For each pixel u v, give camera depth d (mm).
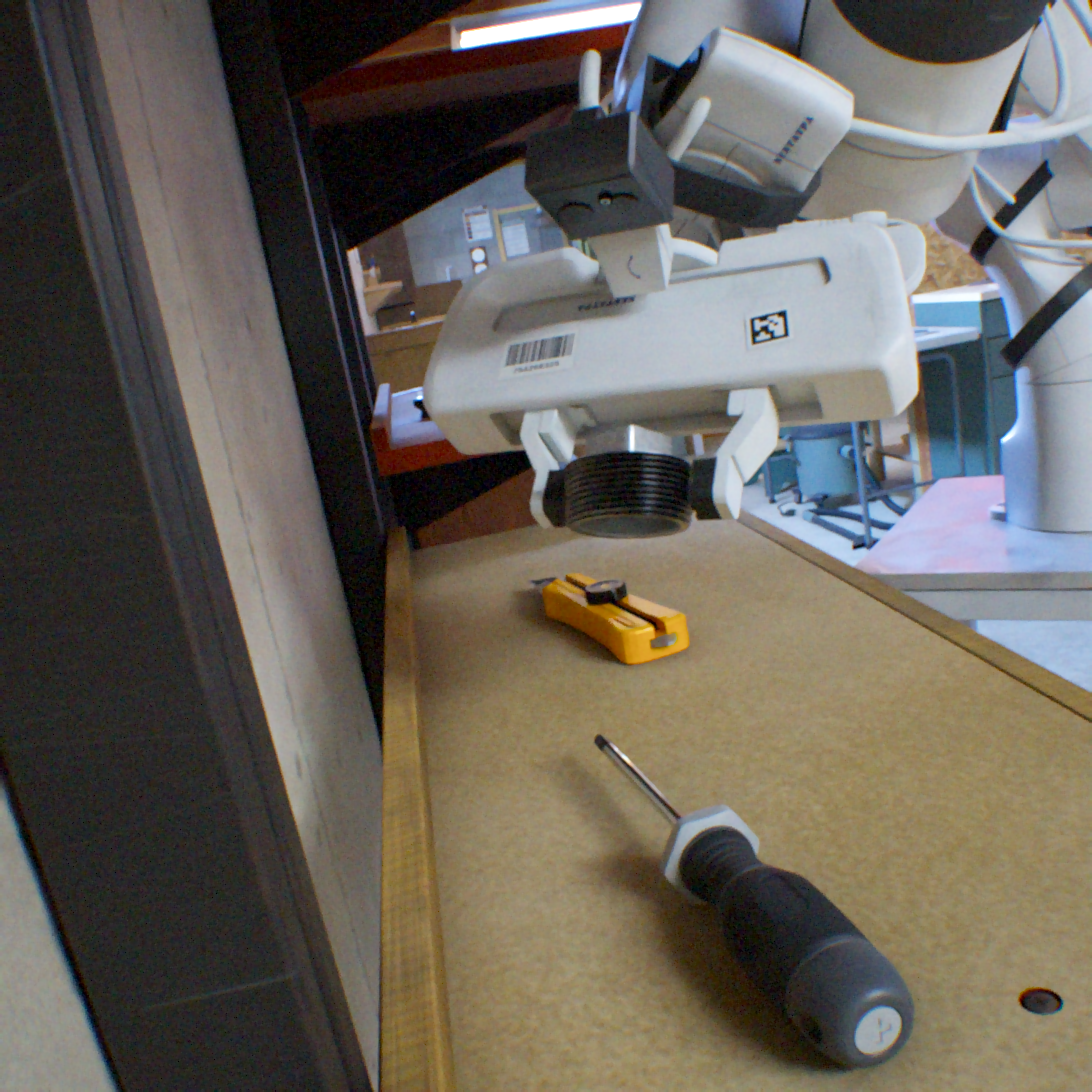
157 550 179
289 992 201
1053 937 283
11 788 193
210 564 207
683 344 402
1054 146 900
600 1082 265
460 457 1043
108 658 182
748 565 700
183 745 187
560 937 332
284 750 476
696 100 399
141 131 441
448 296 6816
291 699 525
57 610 179
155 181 451
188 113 583
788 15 489
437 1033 260
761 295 398
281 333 844
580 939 328
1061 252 975
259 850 195
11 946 178
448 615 719
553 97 1228
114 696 184
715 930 320
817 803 382
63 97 165
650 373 401
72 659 182
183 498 202
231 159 744
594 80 385
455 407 439
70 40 182
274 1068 204
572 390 415
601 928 332
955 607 944
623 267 406
